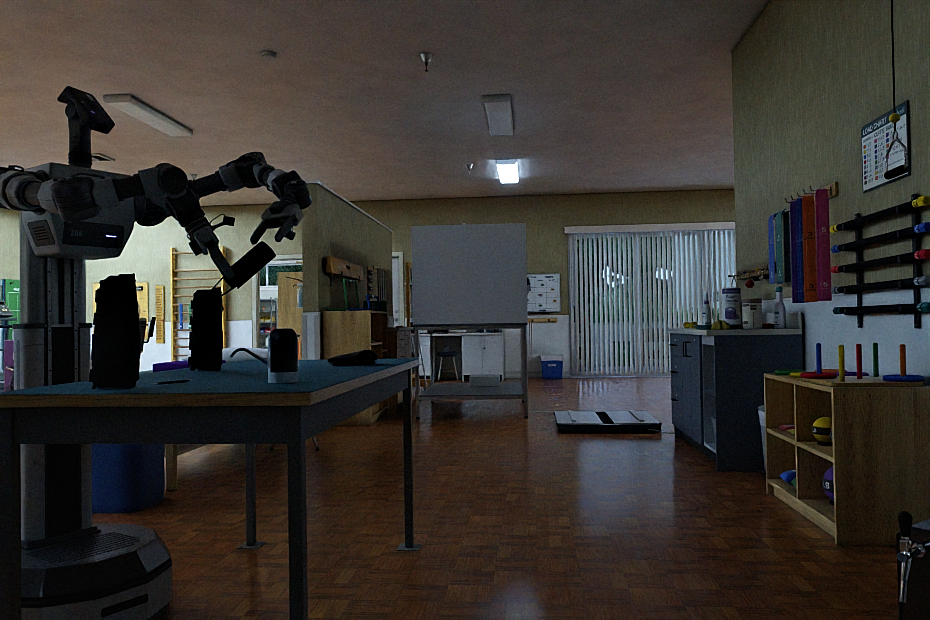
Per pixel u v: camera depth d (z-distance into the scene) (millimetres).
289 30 5269
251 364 2741
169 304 12737
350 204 7869
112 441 1613
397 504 3696
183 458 5111
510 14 5058
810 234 4082
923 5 3004
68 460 2284
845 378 3171
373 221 9072
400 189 11483
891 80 3280
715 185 11577
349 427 6547
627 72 6271
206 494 3988
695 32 5426
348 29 5268
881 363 3404
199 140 8301
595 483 4104
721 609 2285
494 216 12231
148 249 12788
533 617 2246
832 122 3923
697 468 4476
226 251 12655
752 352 4375
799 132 4403
